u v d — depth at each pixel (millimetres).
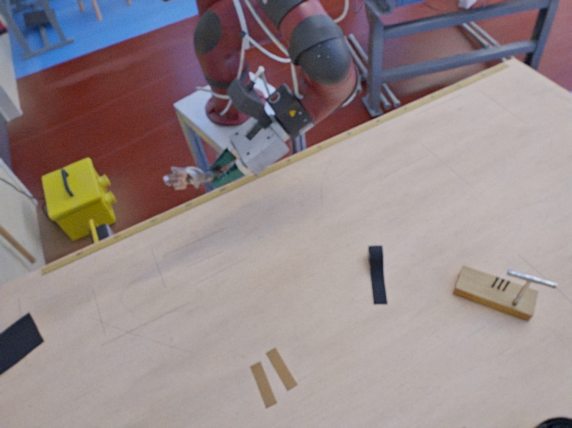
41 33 3646
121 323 955
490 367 813
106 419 830
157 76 3082
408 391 804
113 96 2989
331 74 708
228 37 1122
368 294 935
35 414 850
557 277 910
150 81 3052
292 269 994
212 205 1140
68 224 2113
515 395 778
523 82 1314
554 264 930
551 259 938
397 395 801
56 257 2168
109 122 2810
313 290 955
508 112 1238
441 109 1276
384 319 896
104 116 2856
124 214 2298
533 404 765
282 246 1036
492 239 985
